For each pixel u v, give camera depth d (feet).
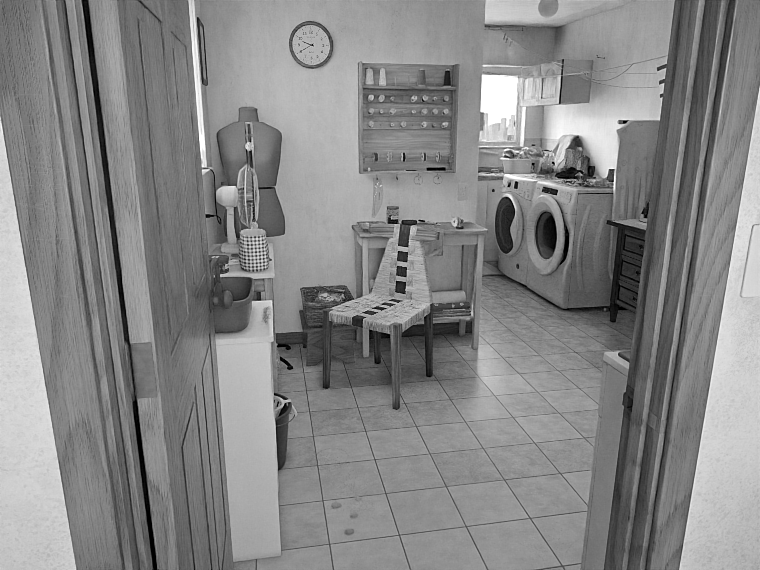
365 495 7.635
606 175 17.853
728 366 3.073
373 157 12.010
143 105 2.840
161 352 2.980
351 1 11.315
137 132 2.679
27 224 2.207
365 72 11.689
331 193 12.223
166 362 3.099
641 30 15.868
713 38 2.597
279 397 8.332
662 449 3.137
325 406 10.053
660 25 15.102
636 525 3.349
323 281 12.696
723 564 3.455
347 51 11.542
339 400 10.274
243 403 5.982
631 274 13.484
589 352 12.489
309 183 12.083
